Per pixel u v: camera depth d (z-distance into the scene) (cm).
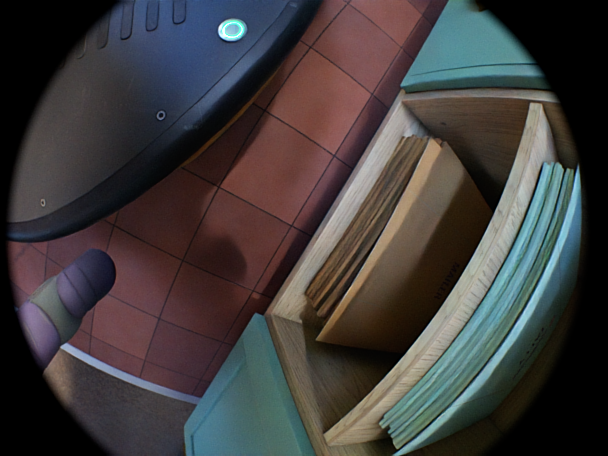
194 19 13.5
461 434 28.0
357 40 40.7
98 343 45.3
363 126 47.3
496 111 21.0
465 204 34.0
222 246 47.4
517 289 14.9
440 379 17.5
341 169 49.0
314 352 36.5
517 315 13.9
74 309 6.3
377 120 47.7
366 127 47.6
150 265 44.2
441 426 16.2
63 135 13.0
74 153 14.0
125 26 11.6
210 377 57.1
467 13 23.2
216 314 51.6
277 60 17.2
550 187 14.2
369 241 34.7
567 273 17.7
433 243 34.2
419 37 43.2
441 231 34.0
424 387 18.2
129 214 40.1
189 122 16.5
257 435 26.2
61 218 15.1
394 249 32.1
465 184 32.8
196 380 56.4
